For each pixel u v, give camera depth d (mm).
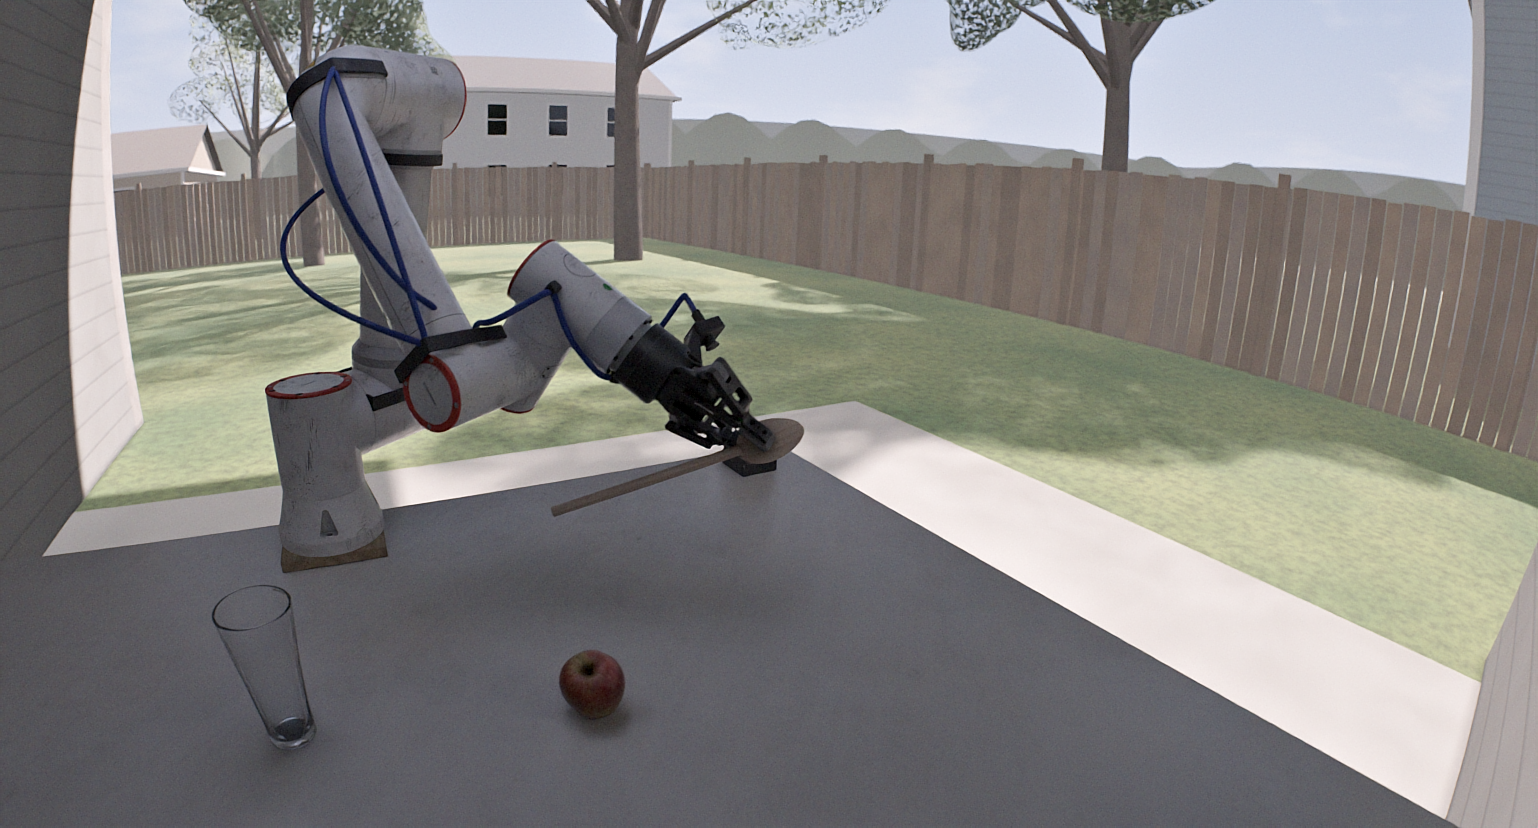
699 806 499
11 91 1788
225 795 438
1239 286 5537
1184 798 463
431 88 778
